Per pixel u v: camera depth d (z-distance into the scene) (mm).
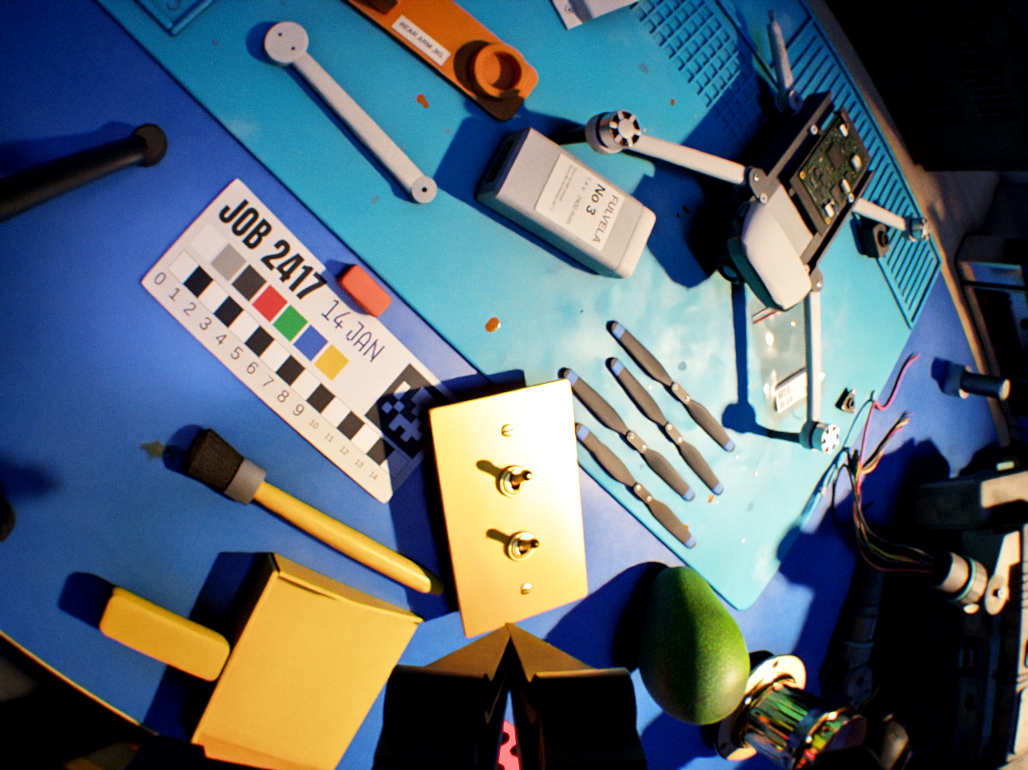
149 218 253
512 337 337
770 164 356
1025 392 631
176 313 263
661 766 446
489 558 326
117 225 246
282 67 266
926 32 379
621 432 372
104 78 231
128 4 226
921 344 523
